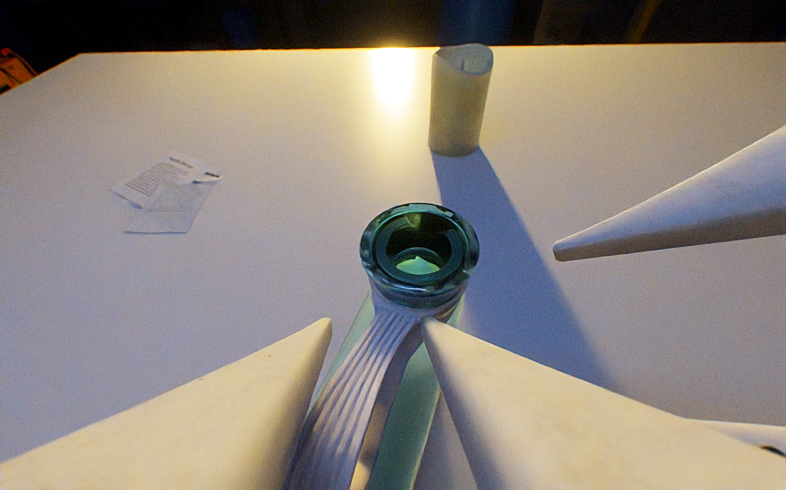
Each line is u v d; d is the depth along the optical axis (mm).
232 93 650
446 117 421
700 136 462
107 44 3001
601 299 304
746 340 271
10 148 558
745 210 75
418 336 125
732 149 438
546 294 311
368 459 94
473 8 1471
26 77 1234
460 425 60
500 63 668
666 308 294
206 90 667
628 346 274
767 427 55
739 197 76
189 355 292
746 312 287
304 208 412
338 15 4063
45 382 284
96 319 323
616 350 272
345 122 548
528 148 468
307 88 644
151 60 804
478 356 71
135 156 517
